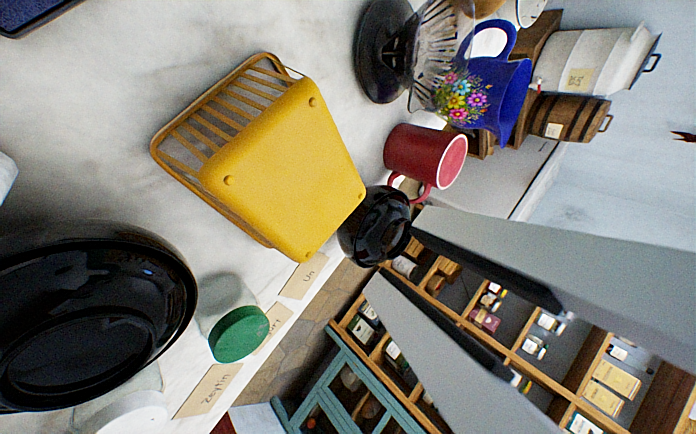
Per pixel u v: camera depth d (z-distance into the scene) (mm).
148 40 171
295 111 177
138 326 152
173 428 334
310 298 424
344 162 230
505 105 392
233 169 164
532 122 1753
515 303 2081
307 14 233
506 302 2112
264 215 195
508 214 1869
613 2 1278
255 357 389
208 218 249
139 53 170
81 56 154
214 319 306
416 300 50
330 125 203
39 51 143
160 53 177
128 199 199
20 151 153
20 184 159
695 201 1772
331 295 2126
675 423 1229
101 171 182
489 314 1876
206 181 160
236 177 168
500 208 1916
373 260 334
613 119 1691
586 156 2016
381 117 358
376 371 1898
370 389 1860
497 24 323
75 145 168
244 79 220
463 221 52
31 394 129
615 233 2021
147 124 188
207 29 189
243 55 212
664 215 1945
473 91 343
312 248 250
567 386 1593
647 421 1412
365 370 1938
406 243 354
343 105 304
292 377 2252
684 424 1210
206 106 197
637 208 2038
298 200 212
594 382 1465
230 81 208
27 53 141
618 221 2050
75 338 132
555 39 1384
